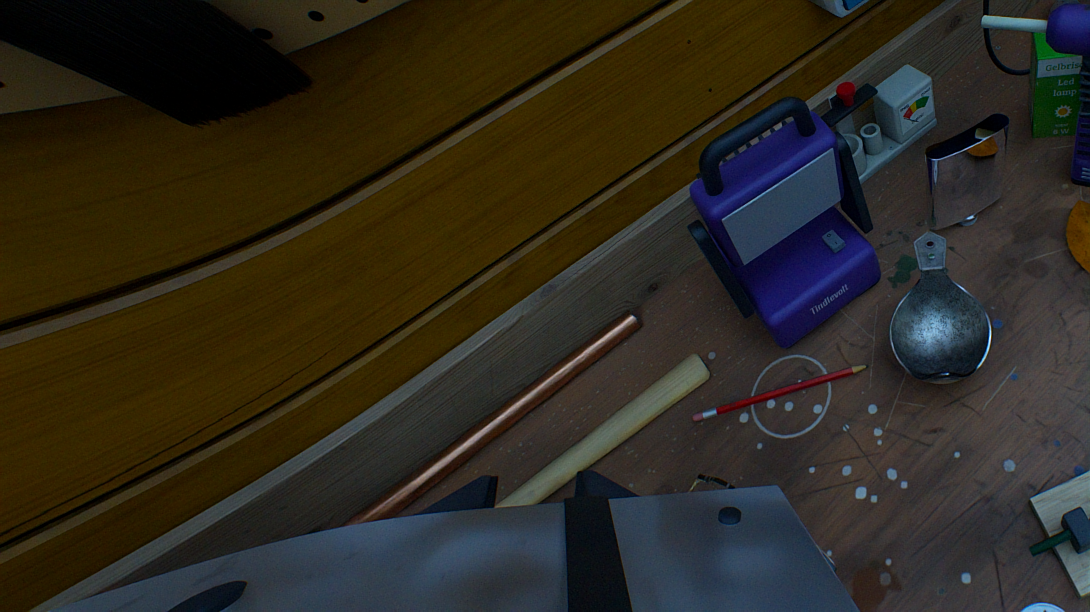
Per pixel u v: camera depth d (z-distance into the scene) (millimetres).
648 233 642
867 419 554
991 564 466
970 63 831
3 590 512
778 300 578
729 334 640
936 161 574
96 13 342
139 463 498
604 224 628
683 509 164
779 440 559
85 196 408
